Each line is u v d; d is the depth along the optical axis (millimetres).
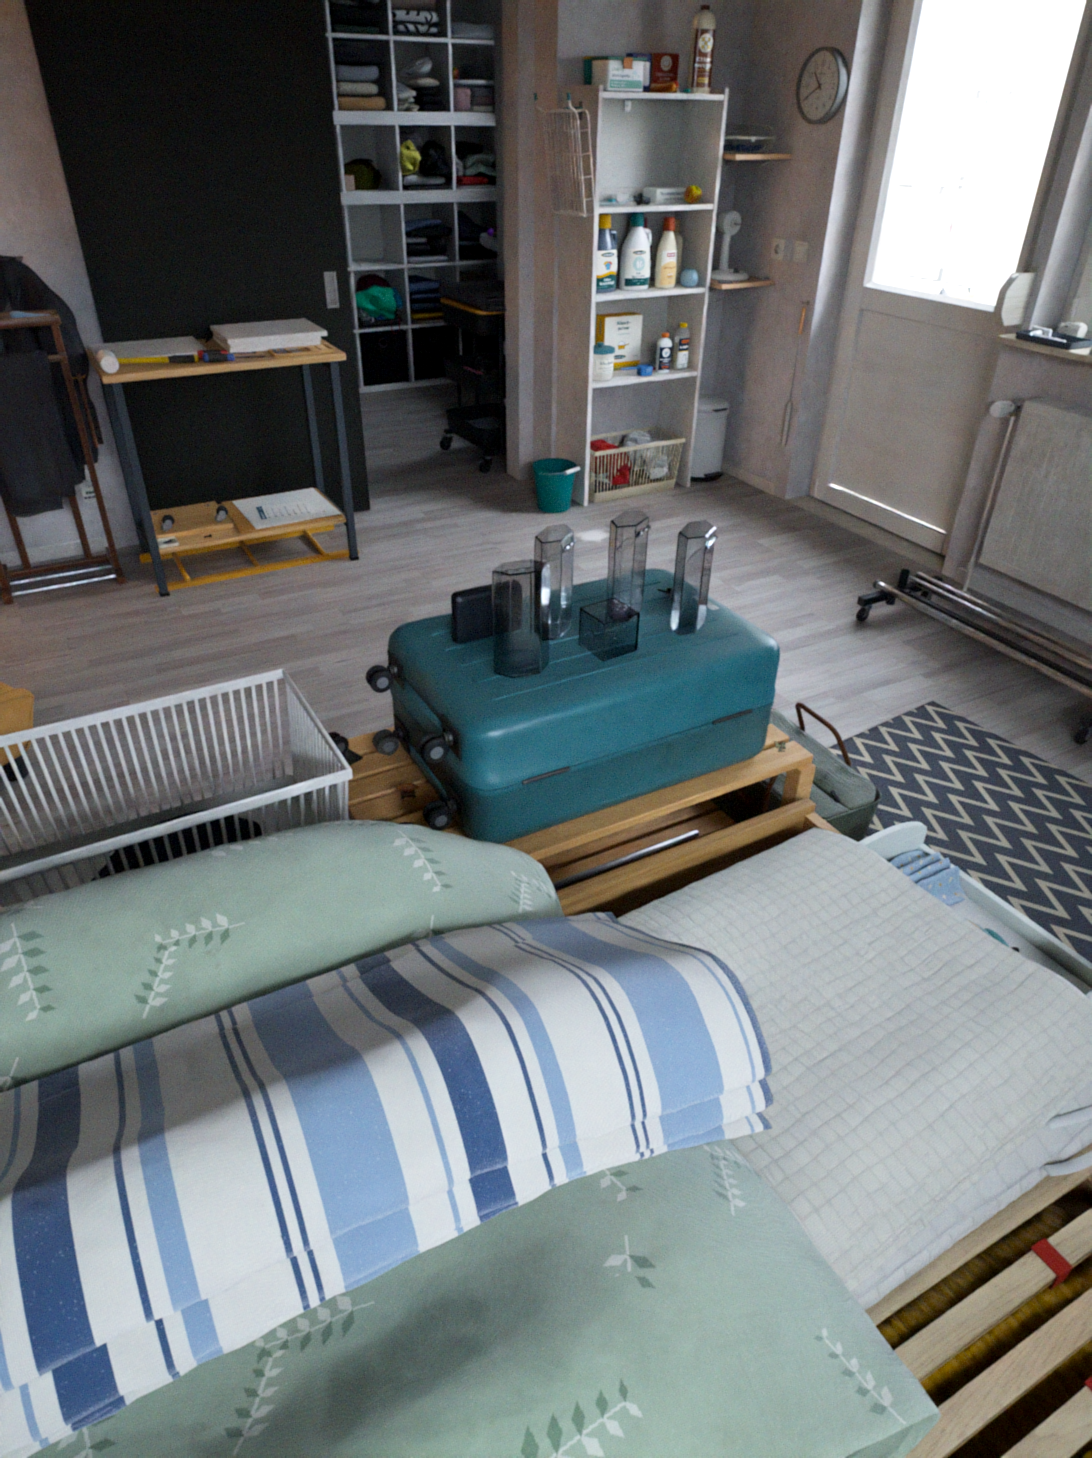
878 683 3034
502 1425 604
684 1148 872
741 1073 849
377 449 5042
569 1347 652
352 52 5091
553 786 1626
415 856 1112
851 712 2885
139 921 981
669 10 3719
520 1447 596
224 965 968
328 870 1067
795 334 4136
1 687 2483
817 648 3228
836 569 3790
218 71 3212
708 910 1552
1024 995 1406
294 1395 657
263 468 3944
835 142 3692
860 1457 750
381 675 1732
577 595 1908
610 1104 780
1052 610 3372
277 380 3798
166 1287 619
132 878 1038
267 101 3322
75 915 982
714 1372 664
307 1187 668
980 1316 1168
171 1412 658
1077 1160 1306
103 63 3057
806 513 4316
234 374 3709
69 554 3794
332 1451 603
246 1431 637
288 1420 638
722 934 1503
